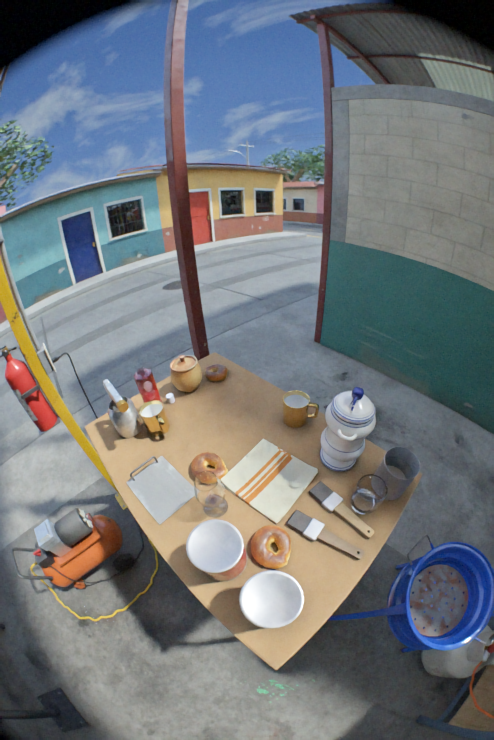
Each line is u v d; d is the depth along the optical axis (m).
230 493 0.661
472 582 0.533
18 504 1.333
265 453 0.751
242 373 1.048
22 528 1.199
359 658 0.771
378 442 1.784
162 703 0.575
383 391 2.202
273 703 0.623
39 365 0.775
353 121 1.123
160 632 0.896
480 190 0.895
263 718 0.552
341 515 0.592
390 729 0.376
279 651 0.365
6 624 0.628
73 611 0.881
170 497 0.647
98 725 0.335
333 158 1.482
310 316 3.371
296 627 0.405
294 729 0.488
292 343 2.828
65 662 0.612
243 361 2.583
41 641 0.657
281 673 0.755
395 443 1.767
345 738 0.396
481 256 1.194
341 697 0.613
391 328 2.096
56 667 0.560
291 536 0.569
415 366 2.101
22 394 0.735
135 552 1.224
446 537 1.189
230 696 0.653
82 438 1.067
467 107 0.449
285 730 0.486
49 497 1.425
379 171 1.330
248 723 0.527
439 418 1.927
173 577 1.136
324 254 2.168
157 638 0.868
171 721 0.492
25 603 0.808
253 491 0.660
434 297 1.656
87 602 0.946
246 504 0.637
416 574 0.592
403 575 0.655
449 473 1.525
